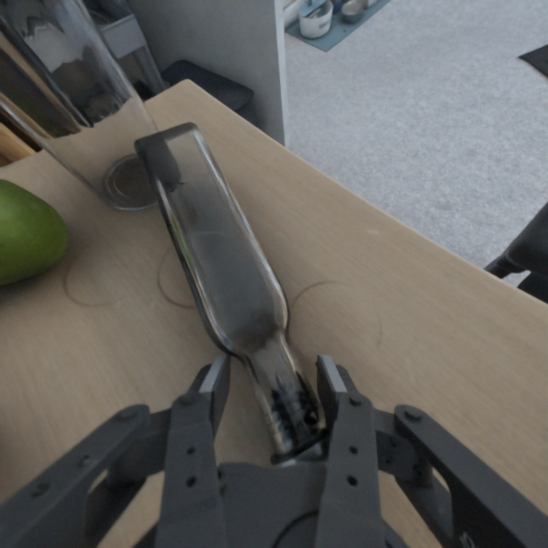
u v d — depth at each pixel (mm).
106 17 1181
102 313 192
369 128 1345
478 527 74
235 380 162
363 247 196
